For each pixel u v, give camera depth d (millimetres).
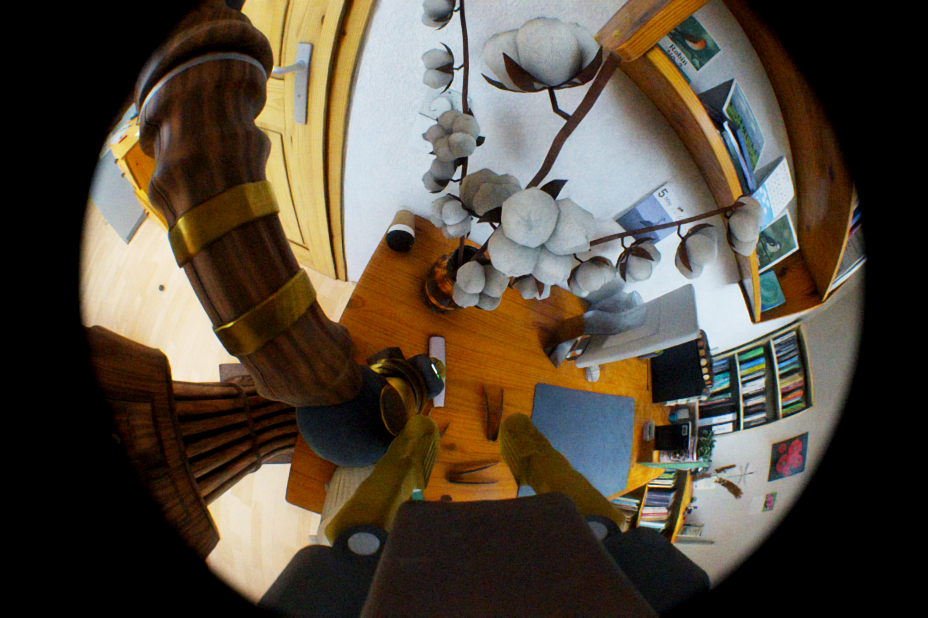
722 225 358
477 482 349
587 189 437
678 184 341
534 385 520
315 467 246
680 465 420
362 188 561
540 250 139
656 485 891
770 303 307
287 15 125
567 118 94
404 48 251
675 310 338
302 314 76
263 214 61
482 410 437
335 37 200
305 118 345
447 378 437
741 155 129
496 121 360
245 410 325
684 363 676
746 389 674
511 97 314
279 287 68
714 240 161
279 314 66
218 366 594
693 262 179
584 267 266
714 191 266
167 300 482
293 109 324
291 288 72
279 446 419
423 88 320
